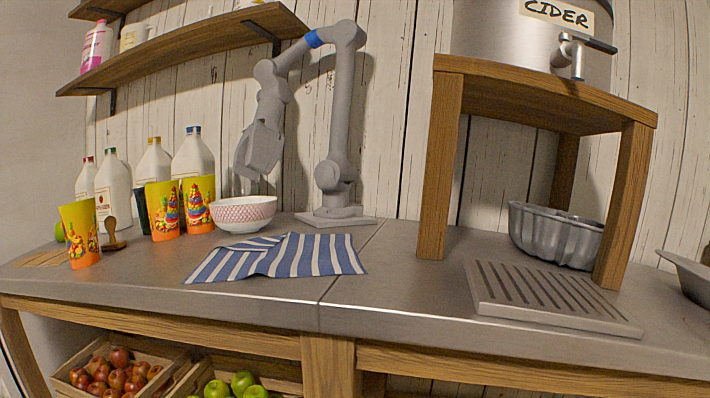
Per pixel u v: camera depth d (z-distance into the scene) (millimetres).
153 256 484
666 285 644
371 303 358
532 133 713
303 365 425
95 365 827
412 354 417
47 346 796
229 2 556
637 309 445
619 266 490
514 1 326
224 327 428
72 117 648
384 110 732
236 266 438
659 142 648
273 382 948
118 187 665
